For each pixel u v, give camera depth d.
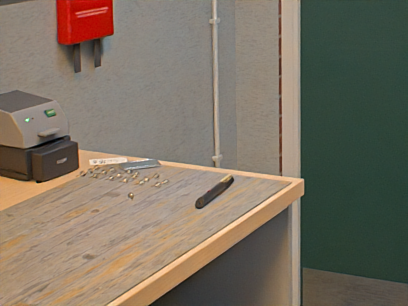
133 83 2.317
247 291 1.717
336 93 2.771
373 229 2.815
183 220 1.416
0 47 1.829
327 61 2.762
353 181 2.809
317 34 2.756
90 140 2.163
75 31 2.005
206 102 2.689
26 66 1.915
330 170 2.834
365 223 2.822
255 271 1.700
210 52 2.684
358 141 2.775
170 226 1.388
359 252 2.852
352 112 2.763
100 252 1.276
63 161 1.653
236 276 1.720
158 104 2.440
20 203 1.488
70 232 1.355
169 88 2.486
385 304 2.851
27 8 1.898
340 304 2.918
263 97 2.826
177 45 2.504
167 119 2.491
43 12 1.951
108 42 2.196
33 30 1.925
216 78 2.701
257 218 1.475
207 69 2.676
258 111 2.843
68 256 1.258
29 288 1.142
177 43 2.503
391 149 2.735
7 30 1.845
